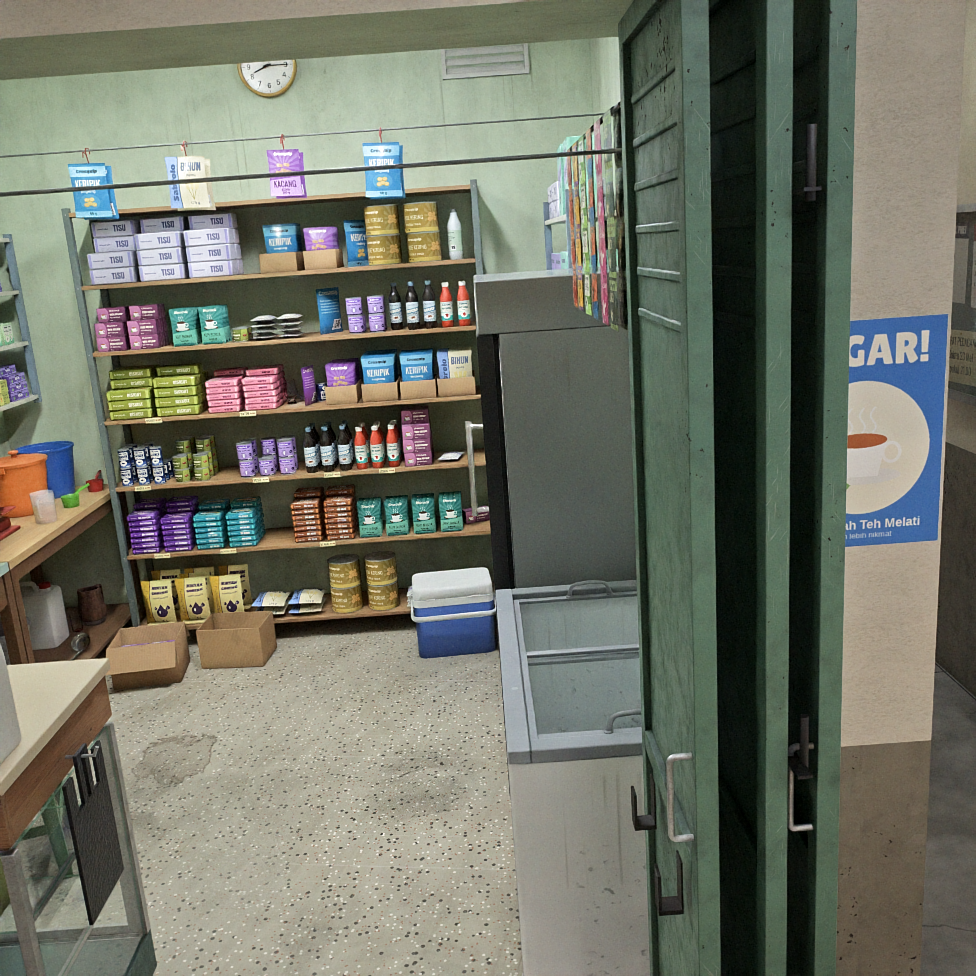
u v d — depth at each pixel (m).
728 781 1.466
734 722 1.408
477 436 4.919
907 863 1.752
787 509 1.161
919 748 1.695
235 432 4.887
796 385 1.260
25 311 4.666
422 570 5.088
